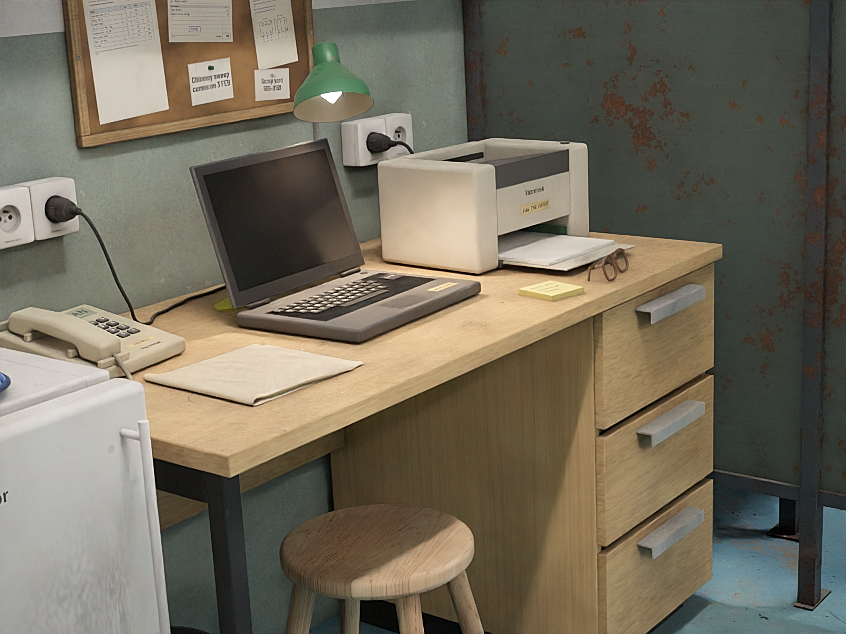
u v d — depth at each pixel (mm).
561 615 2463
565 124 2867
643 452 2443
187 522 2462
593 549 2387
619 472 2379
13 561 1471
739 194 2666
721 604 2793
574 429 2354
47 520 1502
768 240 2652
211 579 2528
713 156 2681
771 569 2938
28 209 2056
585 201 2627
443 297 2187
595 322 2282
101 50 2173
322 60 2295
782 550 3027
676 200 2752
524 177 2474
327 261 2325
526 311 2162
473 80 2962
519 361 2392
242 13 2411
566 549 2423
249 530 2595
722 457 2820
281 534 2669
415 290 2230
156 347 1964
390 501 2654
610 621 2417
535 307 2184
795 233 2615
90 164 2198
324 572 1977
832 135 2528
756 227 2661
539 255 2446
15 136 2079
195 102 2344
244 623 1694
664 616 2591
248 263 2175
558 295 2221
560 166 2556
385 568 1983
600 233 2728
